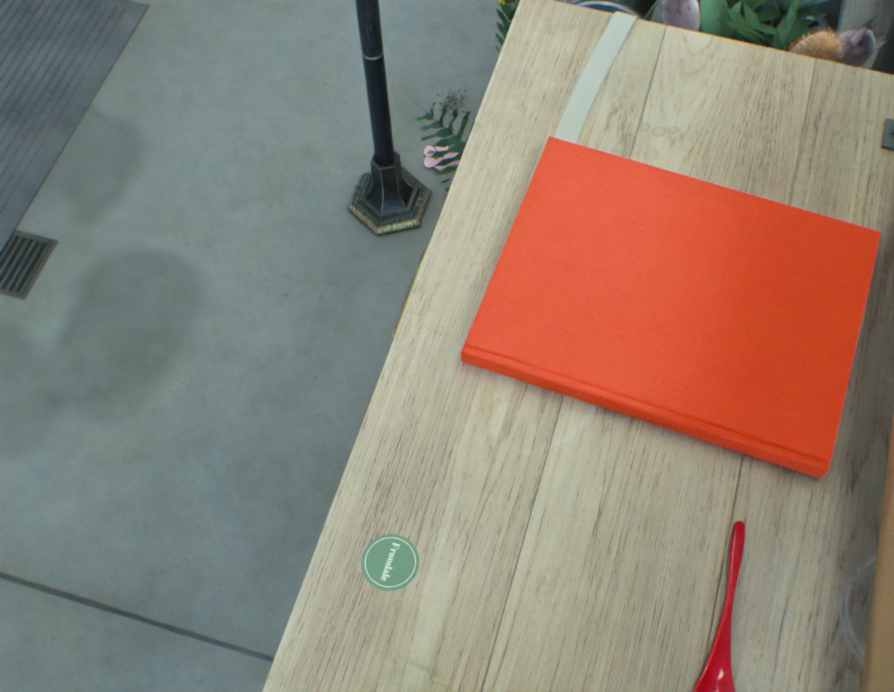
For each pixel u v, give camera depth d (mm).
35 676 1534
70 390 1749
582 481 729
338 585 693
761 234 799
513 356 751
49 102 2026
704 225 802
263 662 1546
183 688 1528
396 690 663
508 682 665
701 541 710
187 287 1844
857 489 728
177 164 1970
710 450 741
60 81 2050
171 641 1559
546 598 691
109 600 1586
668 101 889
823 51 985
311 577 696
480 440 743
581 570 700
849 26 1296
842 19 1303
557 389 752
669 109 885
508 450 739
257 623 1572
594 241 795
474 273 807
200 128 2010
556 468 733
